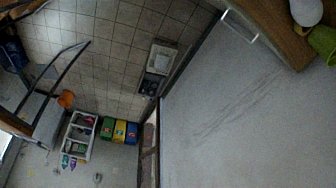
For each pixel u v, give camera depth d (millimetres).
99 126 2248
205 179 568
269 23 170
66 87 1511
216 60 769
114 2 768
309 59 222
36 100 1373
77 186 1380
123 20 899
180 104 1128
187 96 1040
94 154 1874
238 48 593
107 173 1768
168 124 1272
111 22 899
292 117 276
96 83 1480
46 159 1296
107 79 1434
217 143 587
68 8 721
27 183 948
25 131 361
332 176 116
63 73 686
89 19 844
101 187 1562
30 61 1054
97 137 2096
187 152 816
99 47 1080
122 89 1592
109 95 1686
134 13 860
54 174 1294
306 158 193
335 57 131
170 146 1092
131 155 2175
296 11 115
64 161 1427
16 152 1067
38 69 1175
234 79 588
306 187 160
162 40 1073
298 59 228
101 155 1924
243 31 567
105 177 1707
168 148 1120
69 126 1751
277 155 287
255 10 157
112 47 1096
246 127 453
